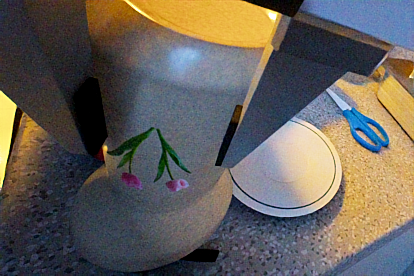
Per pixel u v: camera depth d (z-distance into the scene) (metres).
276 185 0.239
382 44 0.055
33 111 0.064
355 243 0.239
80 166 0.190
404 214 0.291
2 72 0.054
